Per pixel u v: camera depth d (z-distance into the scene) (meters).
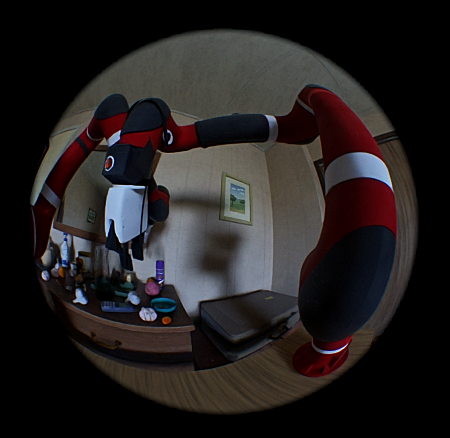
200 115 0.986
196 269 0.781
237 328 0.404
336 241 0.075
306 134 0.225
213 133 0.254
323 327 0.054
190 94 0.697
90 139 0.148
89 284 0.258
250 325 0.424
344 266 0.060
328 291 0.066
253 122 0.233
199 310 0.720
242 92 0.681
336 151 0.077
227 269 0.899
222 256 0.899
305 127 0.205
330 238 0.084
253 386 0.073
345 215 0.069
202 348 0.392
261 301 0.708
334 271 0.068
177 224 0.773
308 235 0.890
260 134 0.255
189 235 0.802
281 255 1.104
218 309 0.599
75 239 0.356
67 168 0.100
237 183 1.093
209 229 0.885
